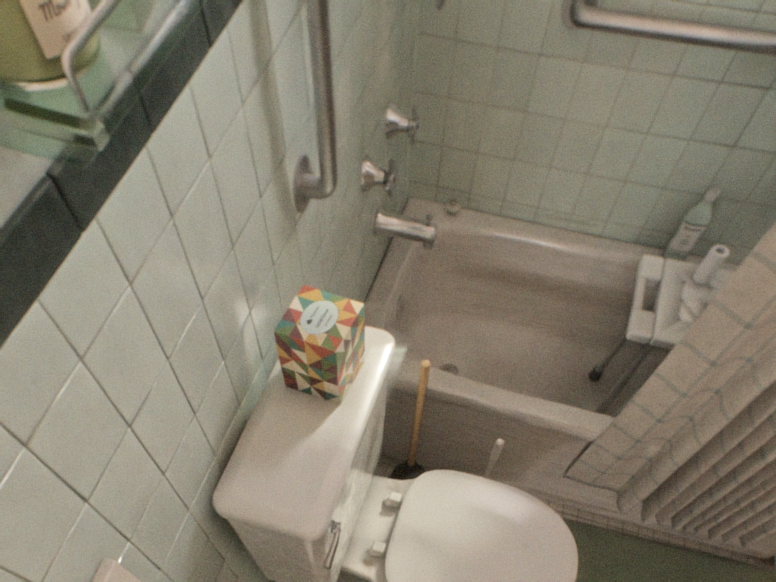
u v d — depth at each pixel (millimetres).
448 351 1814
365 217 1261
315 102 739
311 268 1014
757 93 1204
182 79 528
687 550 1618
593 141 1364
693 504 1387
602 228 1545
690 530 1596
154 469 681
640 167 1384
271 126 722
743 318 920
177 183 565
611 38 1191
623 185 1433
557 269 1623
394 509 1238
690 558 1609
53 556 542
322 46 679
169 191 556
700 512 1364
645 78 1232
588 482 1515
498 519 1177
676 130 1298
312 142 861
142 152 505
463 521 1175
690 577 1586
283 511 816
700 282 1322
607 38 1193
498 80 1312
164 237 568
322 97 728
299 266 954
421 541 1158
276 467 845
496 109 1365
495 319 1829
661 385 1112
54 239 433
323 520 814
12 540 482
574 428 1328
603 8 1121
